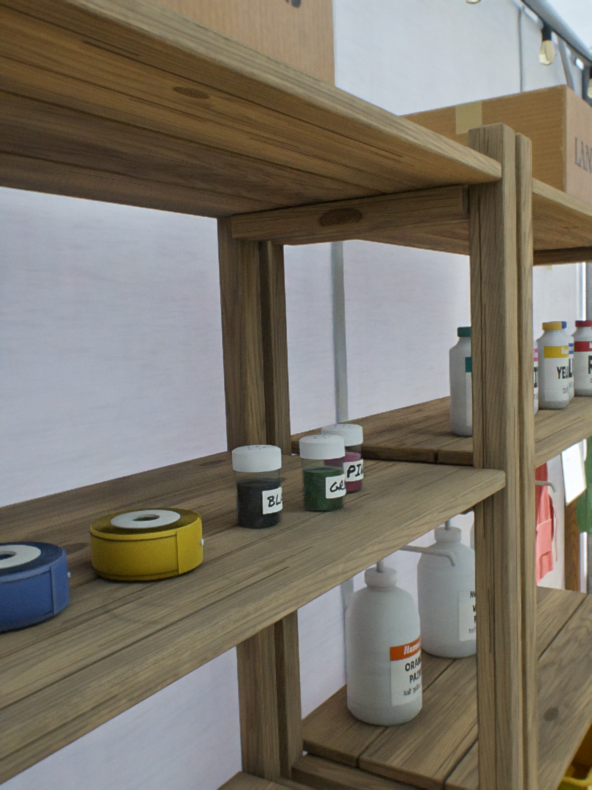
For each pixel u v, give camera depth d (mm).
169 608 458
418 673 1194
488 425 846
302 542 586
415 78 1660
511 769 870
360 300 1475
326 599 1395
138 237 984
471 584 1395
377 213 870
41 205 857
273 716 1079
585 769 1664
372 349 1518
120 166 671
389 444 1038
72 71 423
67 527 665
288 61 559
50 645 410
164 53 401
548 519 2115
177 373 1051
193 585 497
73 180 724
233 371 1025
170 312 1037
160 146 603
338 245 1389
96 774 942
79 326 906
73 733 346
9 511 727
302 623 1333
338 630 1431
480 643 874
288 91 480
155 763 1028
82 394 911
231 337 1021
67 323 892
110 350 947
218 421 1130
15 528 662
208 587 492
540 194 927
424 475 823
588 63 2774
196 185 772
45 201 861
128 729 985
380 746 1122
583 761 1682
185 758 1079
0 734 320
